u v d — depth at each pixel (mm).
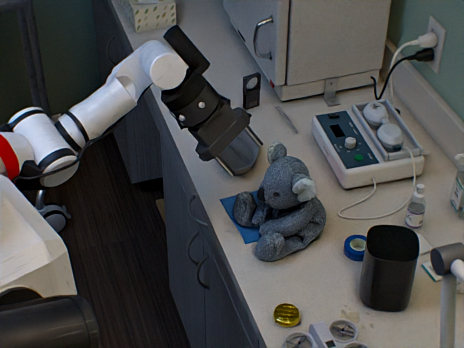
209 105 1553
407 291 1567
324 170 1919
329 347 1492
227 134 1600
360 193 1858
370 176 1845
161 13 2371
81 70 3376
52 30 3229
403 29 2079
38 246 1095
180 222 2291
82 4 3200
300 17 1957
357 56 2080
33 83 2913
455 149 1908
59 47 3283
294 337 1555
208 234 1965
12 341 960
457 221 1788
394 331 1565
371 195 1853
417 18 2001
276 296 1631
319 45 2024
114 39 2800
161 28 2400
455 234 1759
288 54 2019
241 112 1610
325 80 2102
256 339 1715
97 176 3306
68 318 1005
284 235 1704
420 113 2034
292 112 2089
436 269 1011
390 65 1951
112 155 3405
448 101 1939
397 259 1514
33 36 2680
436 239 1748
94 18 3197
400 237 1554
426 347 1536
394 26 2122
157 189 3241
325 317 1591
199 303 2258
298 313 1579
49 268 1100
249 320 1741
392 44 2138
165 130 2231
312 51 2029
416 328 1570
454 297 1025
